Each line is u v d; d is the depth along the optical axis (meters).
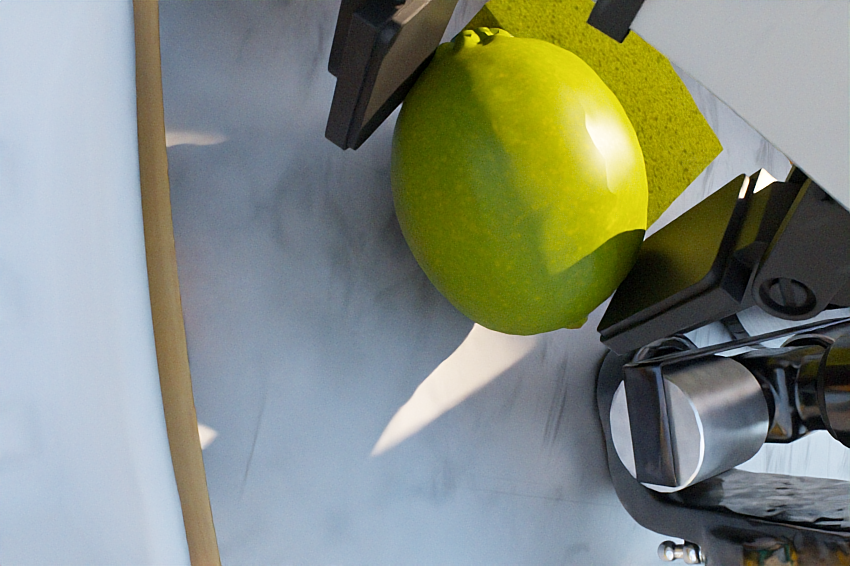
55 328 0.095
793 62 0.053
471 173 0.109
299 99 0.150
